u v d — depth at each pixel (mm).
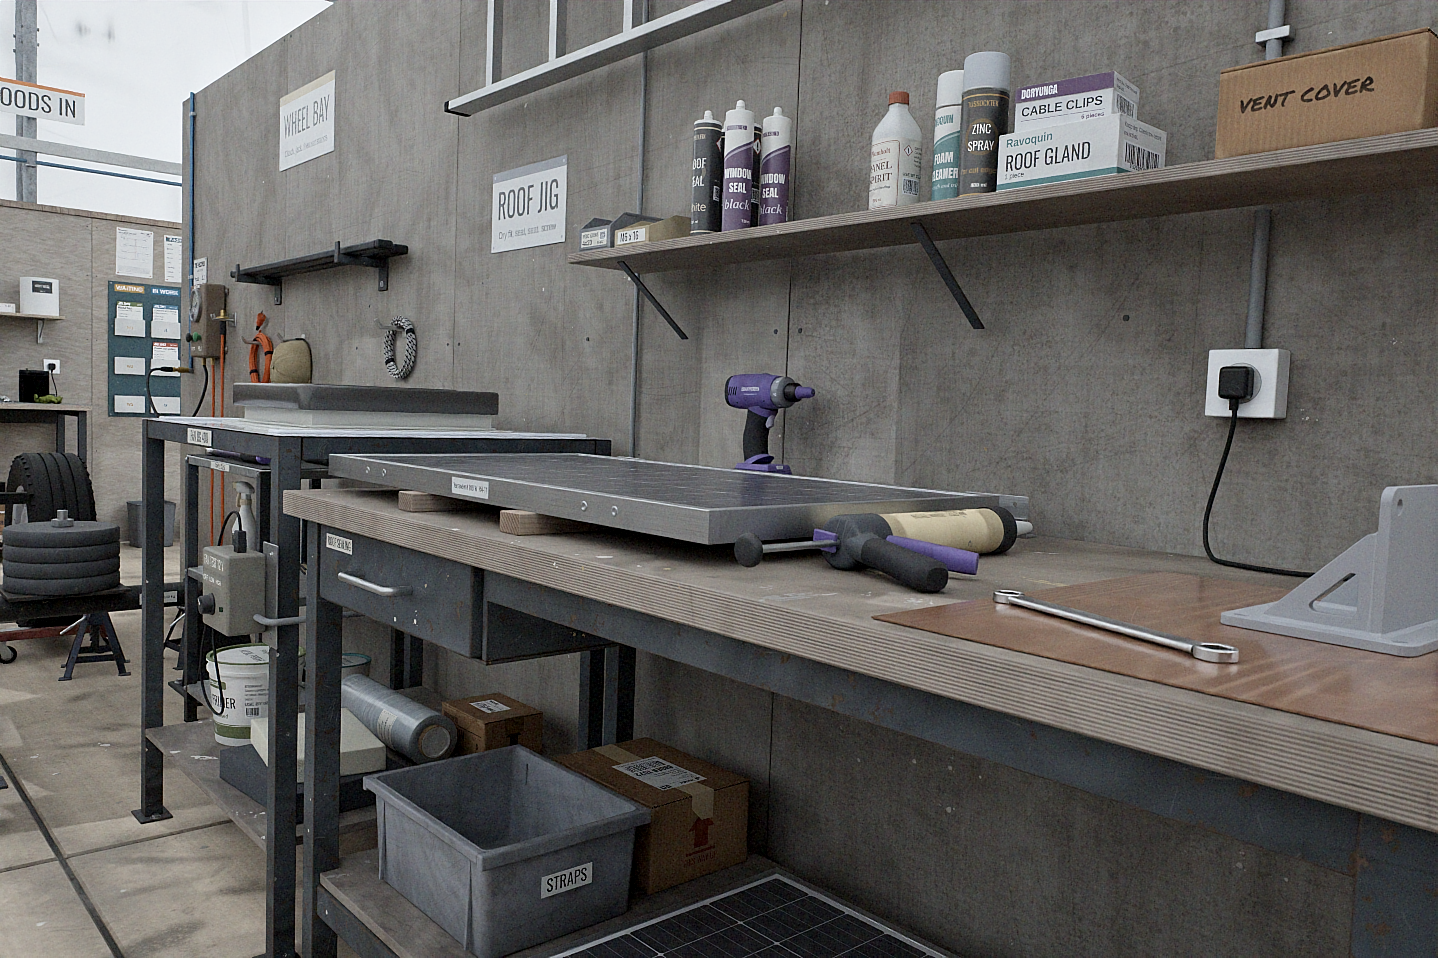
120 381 6824
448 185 2923
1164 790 692
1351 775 578
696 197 1885
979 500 1380
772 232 1686
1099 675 697
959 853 1690
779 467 1843
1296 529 1309
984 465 1645
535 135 2589
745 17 2030
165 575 5805
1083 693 696
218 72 7449
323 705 1772
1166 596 1013
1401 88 1044
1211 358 1343
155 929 2015
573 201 2471
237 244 4241
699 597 983
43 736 3087
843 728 1870
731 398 1891
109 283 6742
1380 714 618
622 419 2342
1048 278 1558
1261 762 613
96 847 2362
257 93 4044
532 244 2601
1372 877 596
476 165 2806
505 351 2709
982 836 1657
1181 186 1229
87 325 6684
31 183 6492
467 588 1363
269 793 1882
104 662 3934
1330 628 830
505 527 1320
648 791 1812
